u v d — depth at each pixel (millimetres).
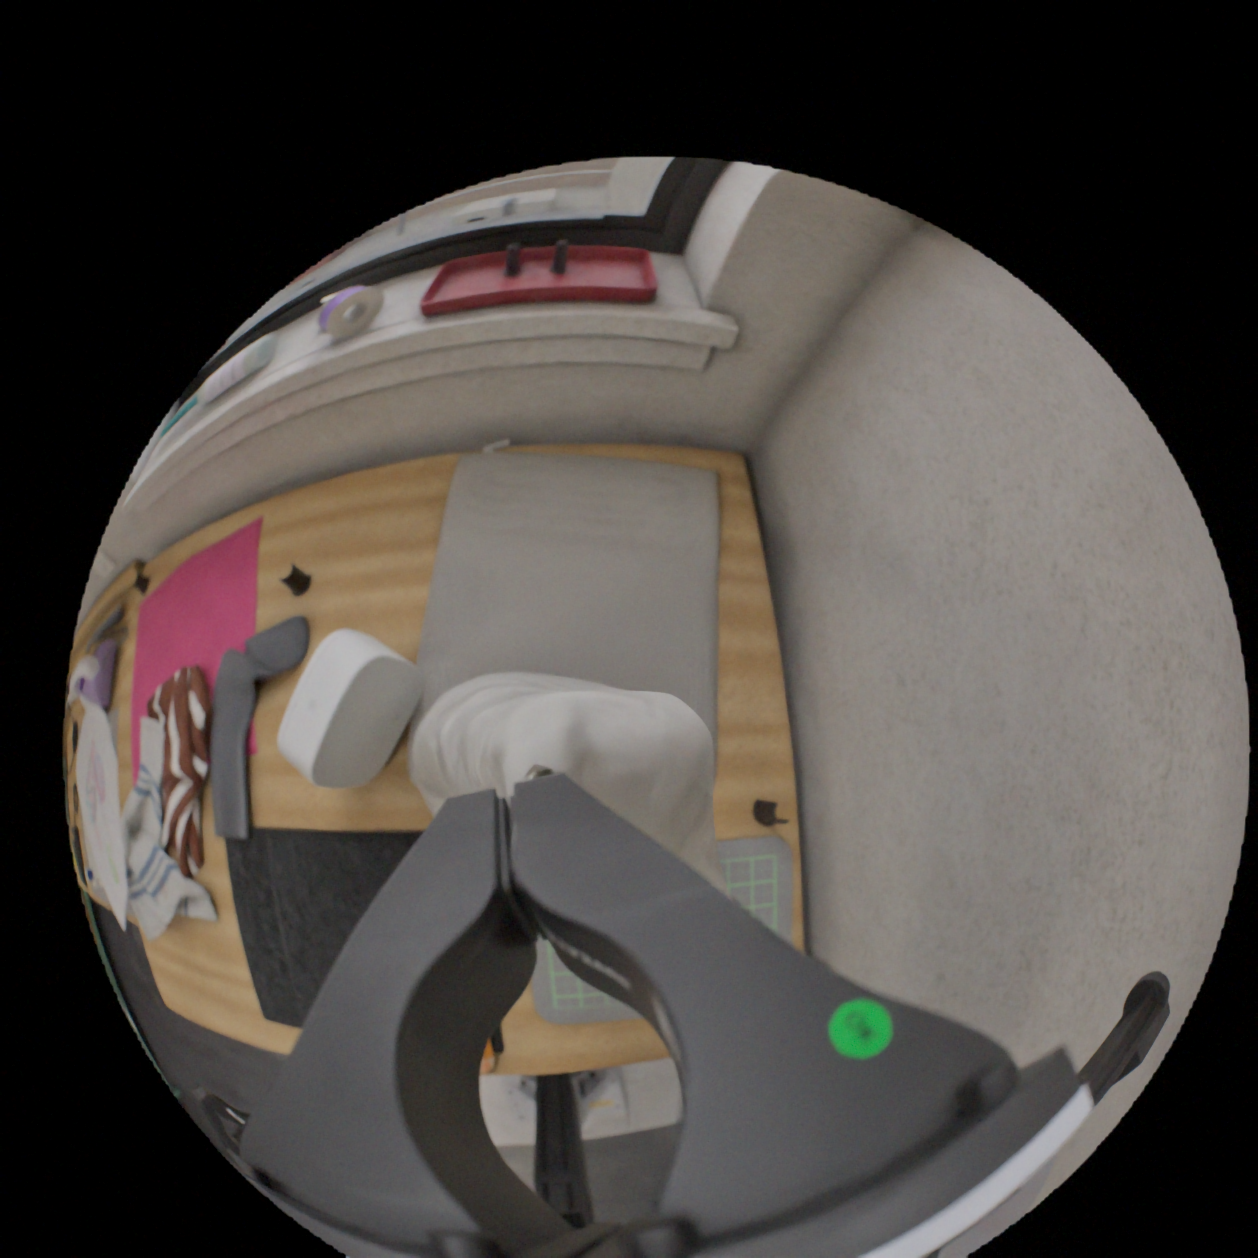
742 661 471
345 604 393
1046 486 160
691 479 456
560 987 409
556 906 51
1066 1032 154
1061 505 155
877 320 231
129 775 299
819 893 479
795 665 501
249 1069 870
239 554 360
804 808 507
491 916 53
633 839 59
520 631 429
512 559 429
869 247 158
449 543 415
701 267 255
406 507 411
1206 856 76
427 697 407
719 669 465
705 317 278
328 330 181
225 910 335
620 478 434
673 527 468
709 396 415
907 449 267
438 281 221
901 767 341
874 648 361
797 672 499
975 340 152
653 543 461
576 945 55
